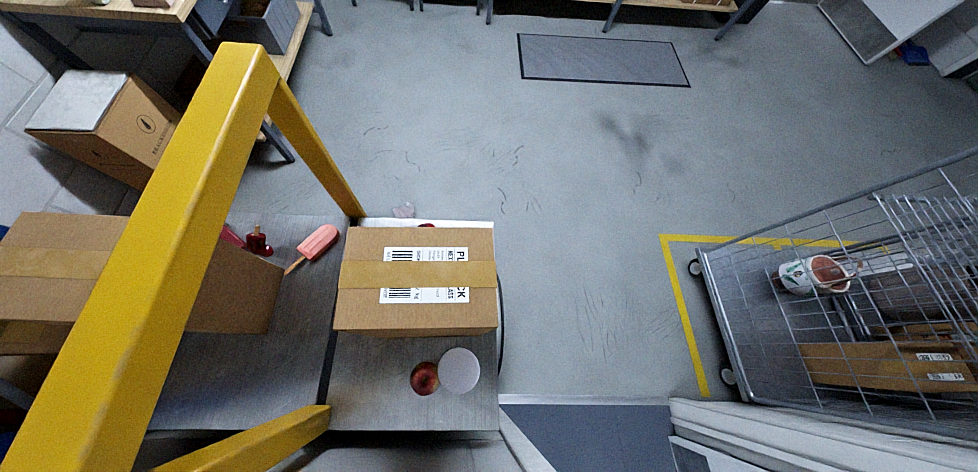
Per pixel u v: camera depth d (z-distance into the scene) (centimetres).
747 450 105.9
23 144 111.6
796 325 145.4
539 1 270.5
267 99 40.6
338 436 77.8
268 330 73.1
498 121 209.9
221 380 68.2
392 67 225.2
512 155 198.7
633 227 182.1
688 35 263.3
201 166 31.2
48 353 68.1
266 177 180.9
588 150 204.2
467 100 216.2
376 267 46.8
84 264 44.3
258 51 38.7
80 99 112.4
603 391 144.6
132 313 25.2
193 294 30.0
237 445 39.2
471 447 71.0
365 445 71.1
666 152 207.7
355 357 71.8
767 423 100.1
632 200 190.0
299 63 221.1
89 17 105.1
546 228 178.3
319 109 204.6
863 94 245.2
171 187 30.1
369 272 46.4
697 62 249.1
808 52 263.8
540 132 208.2
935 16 222.9
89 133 107.8
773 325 144.8
